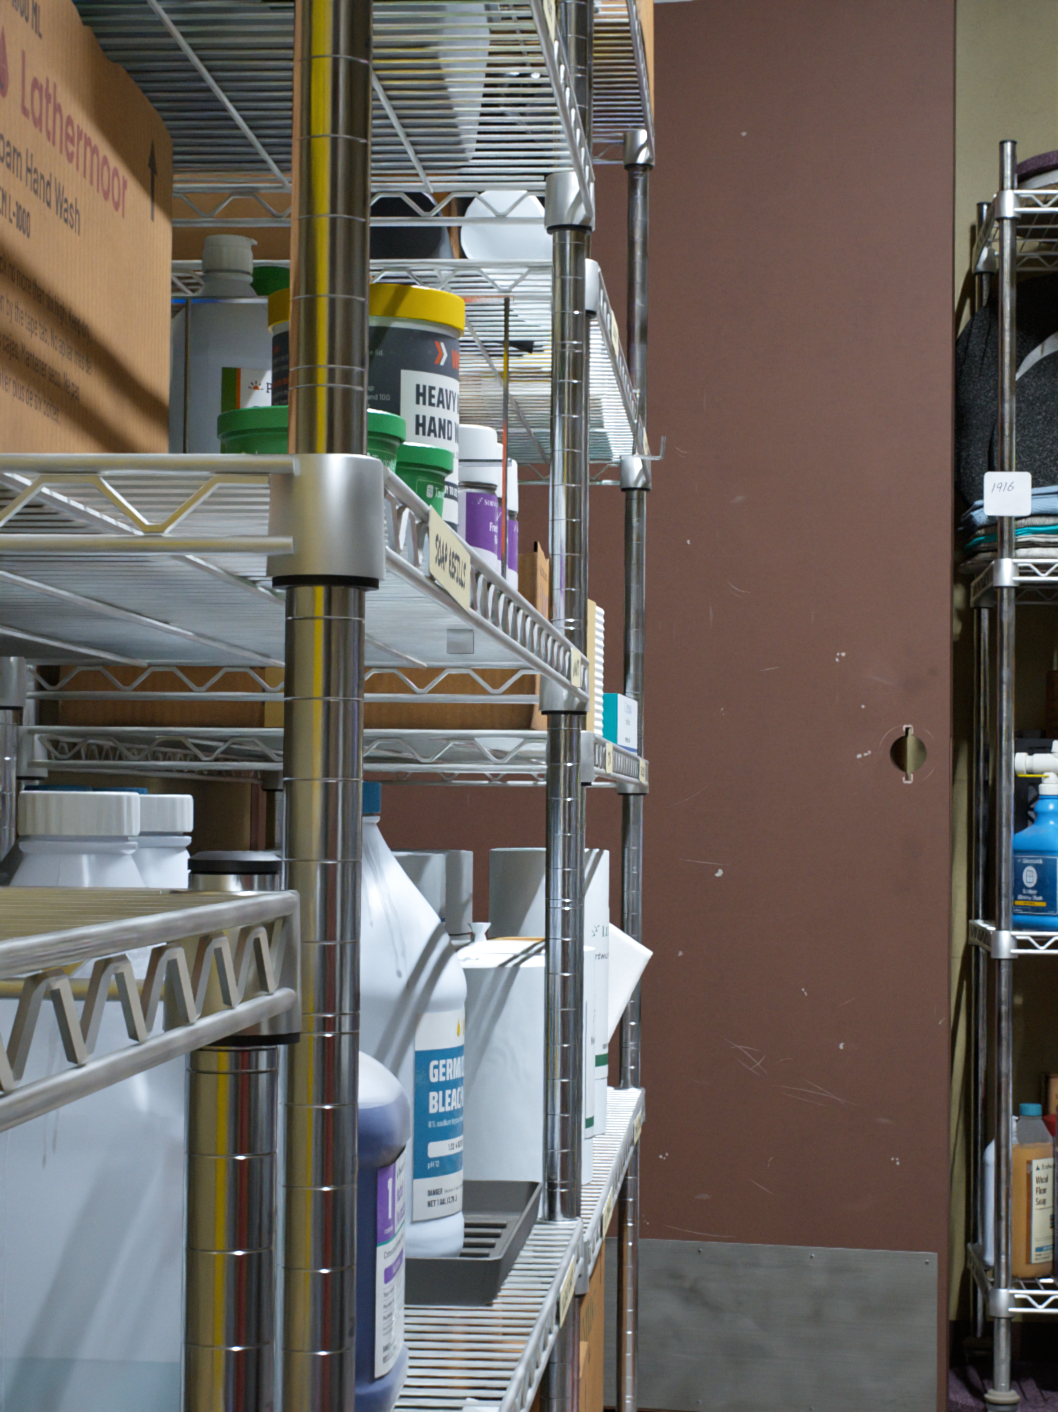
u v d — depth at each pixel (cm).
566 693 206.7
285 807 90.0
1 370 97.8
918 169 421.4
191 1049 62.6
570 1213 206.1
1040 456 439.7
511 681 210.2
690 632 427.0
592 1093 247.1
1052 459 439.7
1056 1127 415.9
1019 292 451.4
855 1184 417.8
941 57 421.2
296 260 90.4
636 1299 329.9
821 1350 417.9
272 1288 77.2
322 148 90.0
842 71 424.7
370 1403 133.9
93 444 112.9
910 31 422.5
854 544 421.5
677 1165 424.3
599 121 329.9
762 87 427.6
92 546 89.4
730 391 426.9
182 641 186.8
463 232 222.3
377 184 212.3
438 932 178.6
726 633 425.7
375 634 178.2
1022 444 439.9
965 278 459.9
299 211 90.3
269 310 160.9
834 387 423.2
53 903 67.2
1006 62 460.7
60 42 106.5
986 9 461.3
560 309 208.4
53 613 161.7
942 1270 414.3
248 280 181.4
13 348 99.4
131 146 120.1
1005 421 410.2
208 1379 76.2
